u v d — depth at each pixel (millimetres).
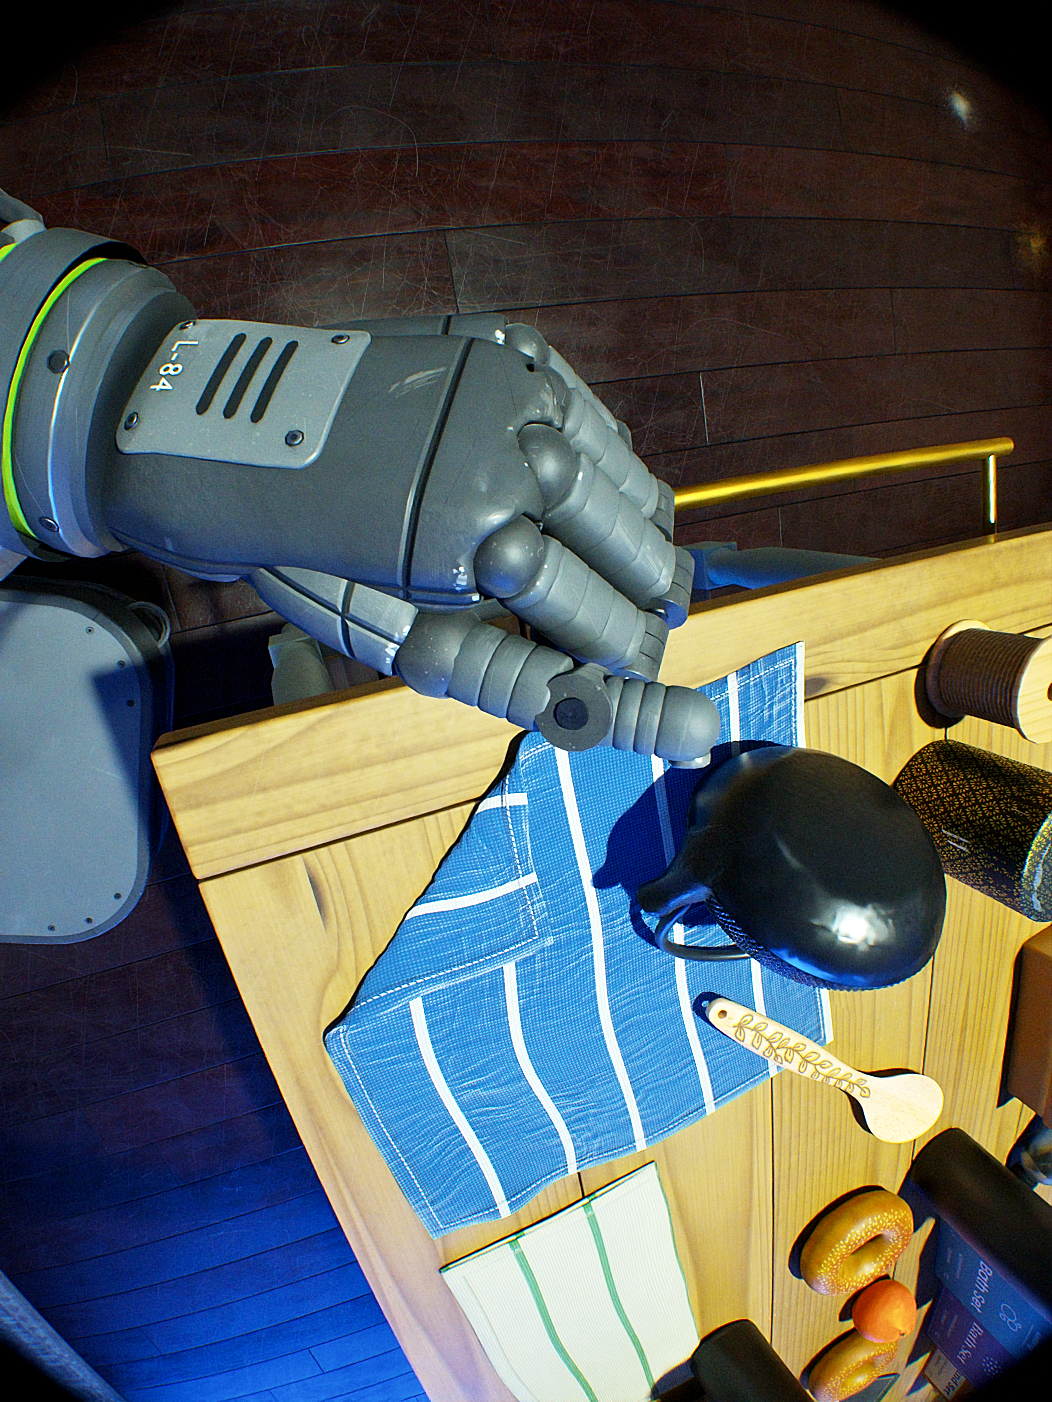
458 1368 429
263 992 316
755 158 1114
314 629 127
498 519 110
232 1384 1433
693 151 1079
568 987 368
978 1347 583
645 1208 434
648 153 1058
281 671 679
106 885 843
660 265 1113
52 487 116
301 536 116
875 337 1276
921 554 392
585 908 358
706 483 412
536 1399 462
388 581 118
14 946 1053
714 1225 470
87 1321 1267
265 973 314
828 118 1134
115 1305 1278
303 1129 341
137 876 854
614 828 352
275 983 316
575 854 348
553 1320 439
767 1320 536
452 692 128
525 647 125
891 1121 495
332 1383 1527
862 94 1141
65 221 837
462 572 113
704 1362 497
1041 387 1445
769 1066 437
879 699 391
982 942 485
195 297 918
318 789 300
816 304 1220
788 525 1316
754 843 290
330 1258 1415
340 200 943
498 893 338
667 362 1160
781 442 1267
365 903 321
